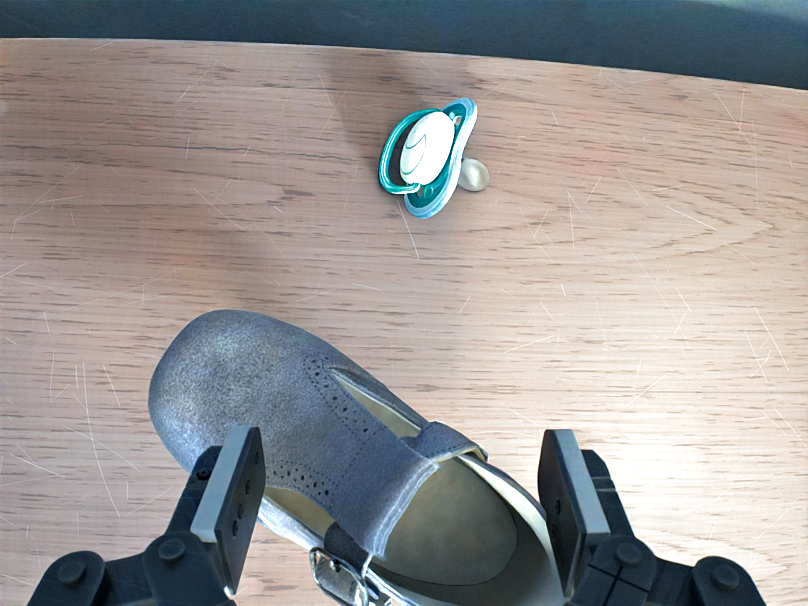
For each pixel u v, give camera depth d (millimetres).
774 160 295
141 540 244
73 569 108
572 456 144
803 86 522
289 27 468
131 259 262
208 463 145
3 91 268
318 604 246
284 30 472
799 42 455
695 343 277
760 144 296
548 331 272
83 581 107
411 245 273
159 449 251
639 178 287
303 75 281
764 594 262
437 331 268
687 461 268
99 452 248
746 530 266
